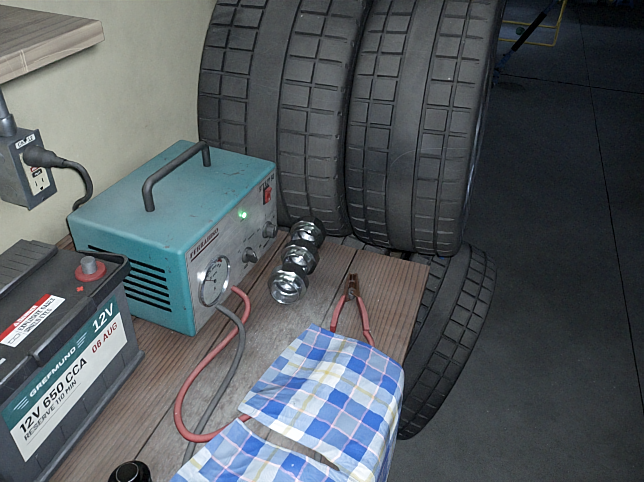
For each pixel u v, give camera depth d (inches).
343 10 40.23
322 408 29.79
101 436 28.82
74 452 28.04
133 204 33.37
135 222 31.84
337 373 31.80
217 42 42.04
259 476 26.59
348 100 41.40
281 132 41.71
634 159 135.02
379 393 31.33
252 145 43.03
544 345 83.25
